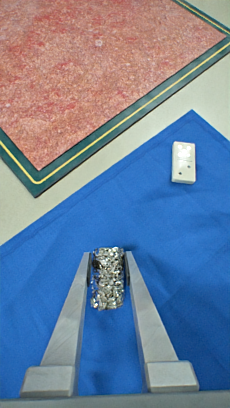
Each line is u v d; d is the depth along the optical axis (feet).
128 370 0.566
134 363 0.572
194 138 0.823
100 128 0.821
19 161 0.766
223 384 0.559
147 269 0.655
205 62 0.956
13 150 0.781
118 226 0.698
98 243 0.679
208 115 0.867
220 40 1.000
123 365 0.570
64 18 1.033
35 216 0.708
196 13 1.075
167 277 0.647
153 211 0.719
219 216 0.717
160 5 1.082
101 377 0.559
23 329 0.594
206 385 0.558
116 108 0.849
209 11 1.100
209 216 0.716
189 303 0.624
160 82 0.902
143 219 0.709
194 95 0.902
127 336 0.592
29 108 0.841
